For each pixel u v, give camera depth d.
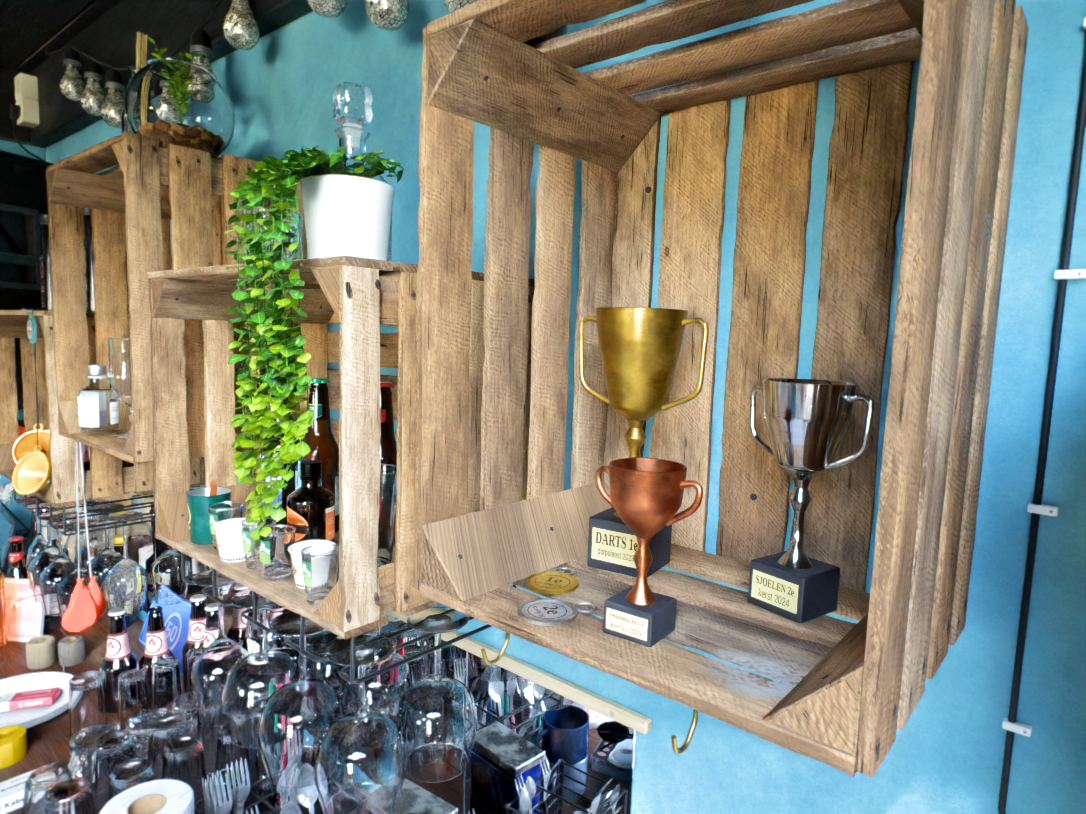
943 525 0.482
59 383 1.311
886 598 0.370
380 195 0.733
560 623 0.551
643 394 0.654
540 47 0.605
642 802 0.847
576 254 0.859
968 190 0.422
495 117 0.634
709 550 0.765
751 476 0.719
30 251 1.903
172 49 1.457
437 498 0.635
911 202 0.348
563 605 0.585
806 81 0.650
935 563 0.460
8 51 1.966
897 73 0.606
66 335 1.312
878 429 0.639
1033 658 0.576
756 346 0.706
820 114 0.659
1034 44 0.549
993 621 0.593
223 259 1.456
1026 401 0.567
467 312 0.641
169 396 1.024
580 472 0.802
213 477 1.086
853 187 0.636
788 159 0.673
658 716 0.824
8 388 1.699
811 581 0.570
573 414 0.794
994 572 0.590
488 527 0.671
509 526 0.690
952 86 0.363
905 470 0.367
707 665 0.492
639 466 0.558
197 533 0.978
